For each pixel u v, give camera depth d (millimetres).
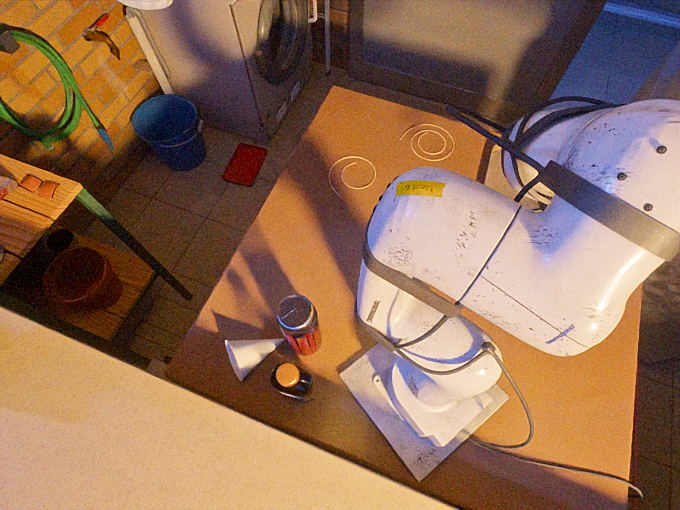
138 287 1362
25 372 558
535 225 239
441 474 613
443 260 249
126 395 546
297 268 765
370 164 879
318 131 920
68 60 1456
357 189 849
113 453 514
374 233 282
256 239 792
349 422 644
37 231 887
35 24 1308
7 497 491
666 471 1395
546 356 695
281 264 768
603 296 218
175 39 1625
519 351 698
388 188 277
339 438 634
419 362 426
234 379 672
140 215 1843
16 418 531
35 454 512
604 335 232
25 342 577
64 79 1429
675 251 203
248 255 776
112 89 1677
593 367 687
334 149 897
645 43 2424
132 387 551
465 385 412
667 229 196
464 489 604
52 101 1452
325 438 633
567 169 225
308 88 2220
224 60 1623
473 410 575
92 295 1187
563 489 605
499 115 2095
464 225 241
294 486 500
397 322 422
